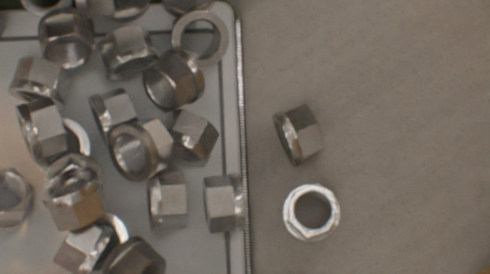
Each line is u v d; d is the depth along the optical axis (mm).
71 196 681
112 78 754
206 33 773
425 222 767
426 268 762
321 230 744
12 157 760
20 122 730
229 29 775
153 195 718
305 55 787
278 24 790
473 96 781
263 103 781
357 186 771
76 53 759
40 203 754
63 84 747
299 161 749
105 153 760
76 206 685
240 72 770
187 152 753
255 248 765
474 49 787
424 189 771
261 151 776
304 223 767
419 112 780
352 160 774
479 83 783
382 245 765
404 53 787
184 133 729
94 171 705
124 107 733
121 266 712
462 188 771
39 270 747
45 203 690
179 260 748
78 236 694
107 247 750
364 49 787
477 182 772
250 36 789
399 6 792
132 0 757
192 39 773
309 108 751
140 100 766
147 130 713
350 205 769
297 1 793
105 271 717
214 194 721
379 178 772
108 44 742
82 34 739
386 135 777
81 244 692
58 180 713
